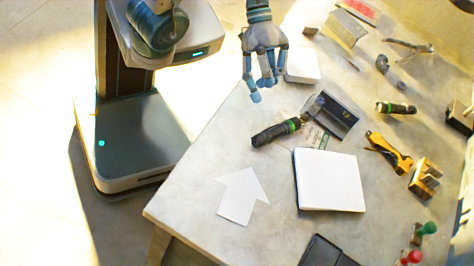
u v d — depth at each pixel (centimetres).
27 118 176.7
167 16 82.3
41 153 170.0
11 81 184.2
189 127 167.6
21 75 187.5
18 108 178.0
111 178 146.9
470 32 131.1
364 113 107.6
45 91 186.6
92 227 159.6
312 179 88.4
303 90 106.0
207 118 203.1
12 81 184.4
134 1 84.7
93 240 157.0
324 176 89.9
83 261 151.5
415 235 89.1
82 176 169.9
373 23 129.9
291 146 95.2
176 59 111.1
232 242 79.2
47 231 153.5
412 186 96.4
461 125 112.7
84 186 167.8
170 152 159.2
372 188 95.1
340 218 88.4
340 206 87.0
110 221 163.1
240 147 91.5
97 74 151.8
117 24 108.4
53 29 207.5
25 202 156.9
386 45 127.0
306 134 98.3
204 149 88.7
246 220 82.1
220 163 87.9
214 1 251.9
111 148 153.2
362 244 86.3
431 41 136.5
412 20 139.9
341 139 99.5
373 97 112.0
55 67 195.2
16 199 156.4
